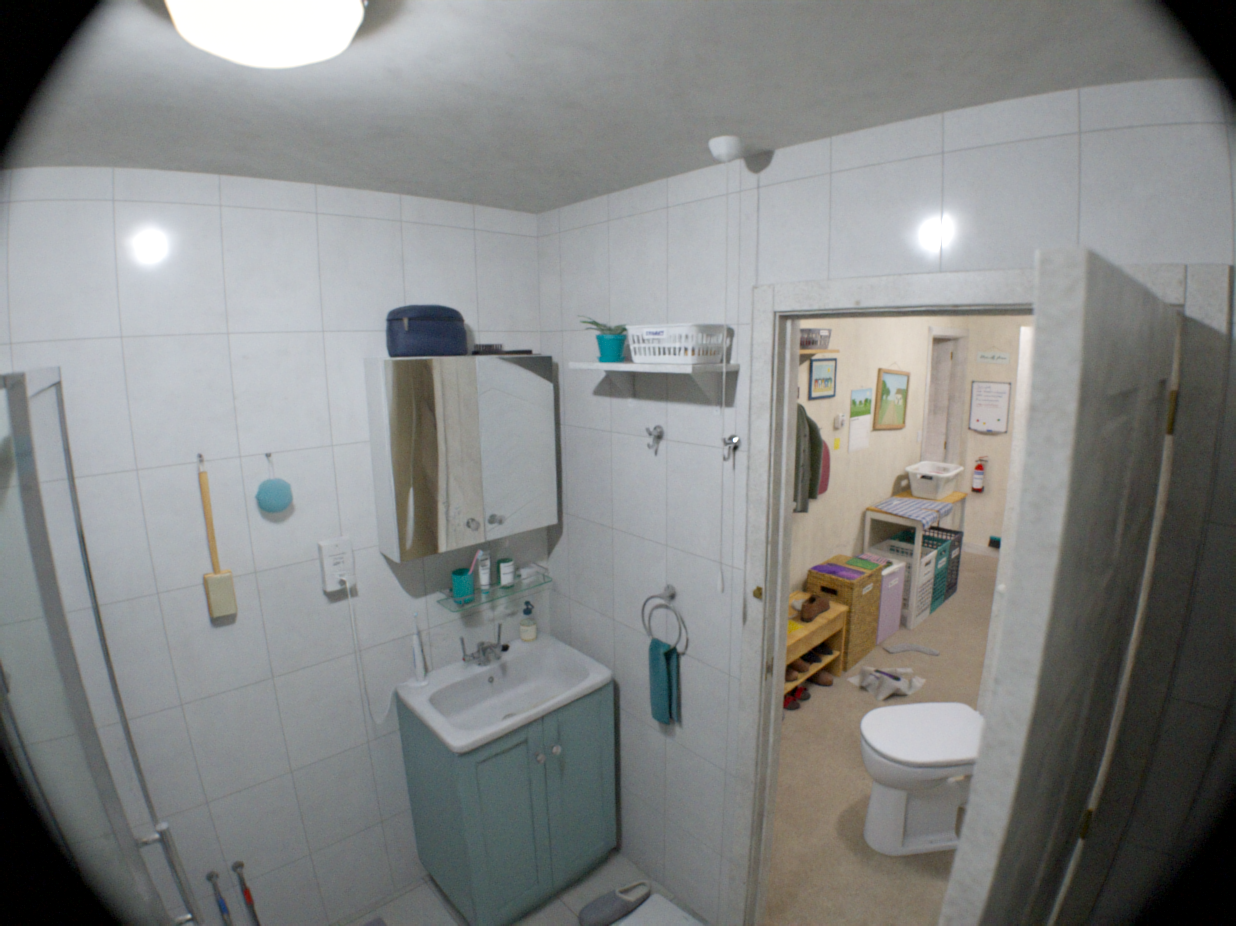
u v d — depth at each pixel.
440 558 2.013
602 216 1.863
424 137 1.276
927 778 2.017
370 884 1.948
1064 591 0.436
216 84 0.915
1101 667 0.705
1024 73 0.908
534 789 1.846
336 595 1.785
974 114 1.074
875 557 3.977
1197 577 0.906
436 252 1.871
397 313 1.708
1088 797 0.980
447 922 1.903
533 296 2.137
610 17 0.799
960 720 2.213
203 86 0.915
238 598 1.591
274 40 0.654
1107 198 0.939
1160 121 0.853
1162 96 0.841
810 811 2.431
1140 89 0.864
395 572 1.909
